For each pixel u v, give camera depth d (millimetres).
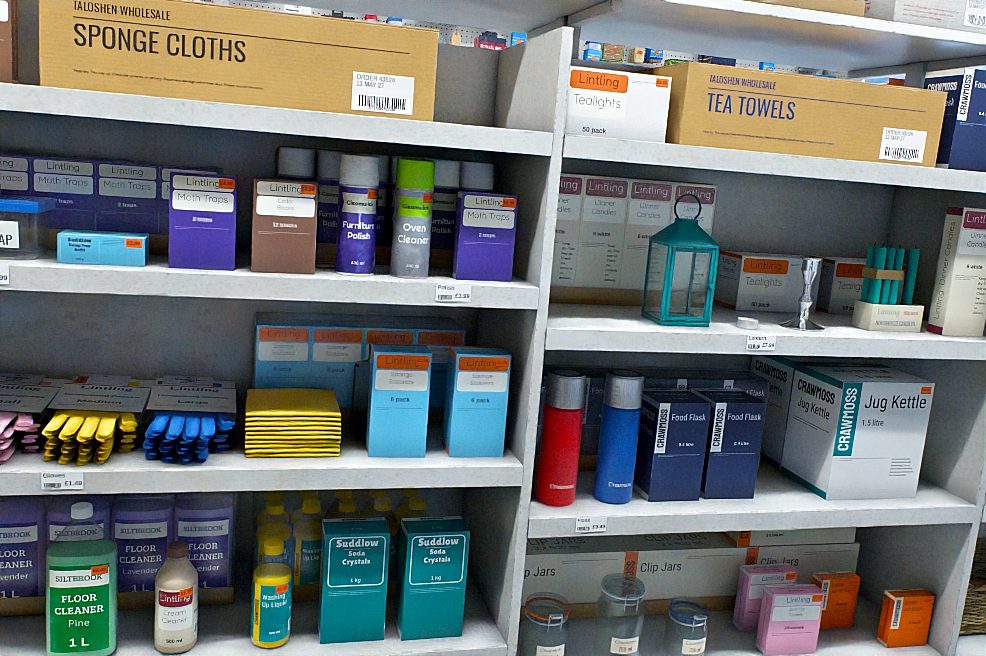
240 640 1598
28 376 1636
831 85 1687
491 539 1778
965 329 1834
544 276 1530
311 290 1432
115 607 1514
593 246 1837
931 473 1994
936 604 1968
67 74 1347
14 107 1275
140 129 1692
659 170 1973
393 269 1517
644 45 2227
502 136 1462
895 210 2132
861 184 2109
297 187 1433
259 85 1416
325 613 1598
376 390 1545
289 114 1371
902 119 1740
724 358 2107
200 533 1682
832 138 1709
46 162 1486
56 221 1507
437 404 1784
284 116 1370
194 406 1550
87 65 1351
